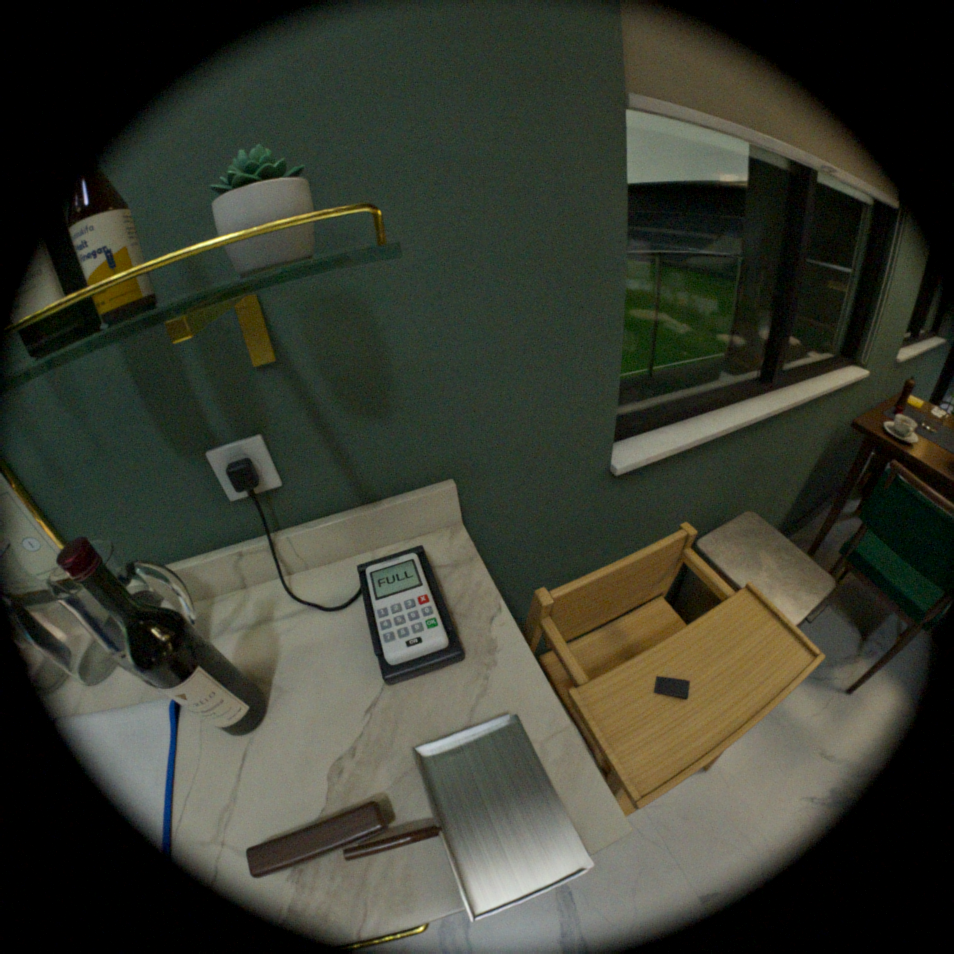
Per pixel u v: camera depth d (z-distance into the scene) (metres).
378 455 0.545
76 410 0.333
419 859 0.258
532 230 0.449
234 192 0.204
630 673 0.548
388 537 0.604
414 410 0.530
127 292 0.215
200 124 0.249
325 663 0.443
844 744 0.822
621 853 0.755
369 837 0.259
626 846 0.769
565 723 0.365
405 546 0.609
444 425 0.561
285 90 0.263
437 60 0.294
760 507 1.212
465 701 0.397
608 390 0.641
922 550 0.682
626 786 0.401
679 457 0.827
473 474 0.629
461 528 0.633
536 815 0.286
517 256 0.463
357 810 0.274
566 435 0.659
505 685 0.410
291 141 0.297
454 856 0.258
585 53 0.327
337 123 0.304
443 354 0.502
